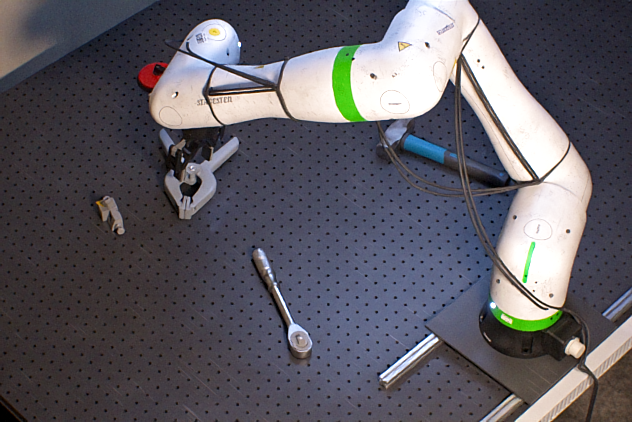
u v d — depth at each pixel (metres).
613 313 2.875
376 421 2.725
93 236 3.011
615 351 2.846
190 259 2.975
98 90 3.296
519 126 2.709
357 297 2.923
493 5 3.515
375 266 2.972
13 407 2.728
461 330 2.835
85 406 2.734
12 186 3.099
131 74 3.332
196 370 2.794
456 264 2.979
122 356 2.812
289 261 2.982
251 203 3.079
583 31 3.460
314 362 2.812
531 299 2.680
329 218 3.055
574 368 2.816
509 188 2.739
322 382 2.782
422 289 2.935
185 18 3.463
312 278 2.949
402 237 3.024
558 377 2.764
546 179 2.751
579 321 2.777
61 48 3.489
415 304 2.910
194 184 3.108
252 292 2.922
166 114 2.698
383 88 2.481
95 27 3.540
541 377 2.764
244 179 3.123
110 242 3.001
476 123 3.247
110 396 2.750
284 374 2.792
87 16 3.498
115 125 3.224
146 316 2.877
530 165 2.739
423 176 3.138
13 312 2.877
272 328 2.864
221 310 2.894
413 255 2.997
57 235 3.011
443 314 2.860
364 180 3.128
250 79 2.591
